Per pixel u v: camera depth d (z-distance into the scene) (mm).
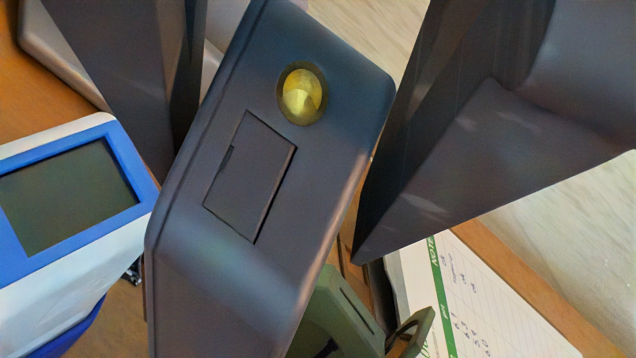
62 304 460
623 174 1069
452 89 143
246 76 154
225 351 172
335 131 154
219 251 149
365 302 767
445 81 147
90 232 448
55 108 609
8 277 402
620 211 1095
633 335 1201
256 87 154
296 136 153
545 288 1052
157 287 166
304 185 152
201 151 151
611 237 1113
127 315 576
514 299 969
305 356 601
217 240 149
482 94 133
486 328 897
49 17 621
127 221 470
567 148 137
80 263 437
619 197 1085
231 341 165
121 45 144
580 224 1097
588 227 1101
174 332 183
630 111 115
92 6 139
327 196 152
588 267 1132
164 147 164
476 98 134
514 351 918
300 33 156
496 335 905
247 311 150
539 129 135
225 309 153
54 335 493
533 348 951
